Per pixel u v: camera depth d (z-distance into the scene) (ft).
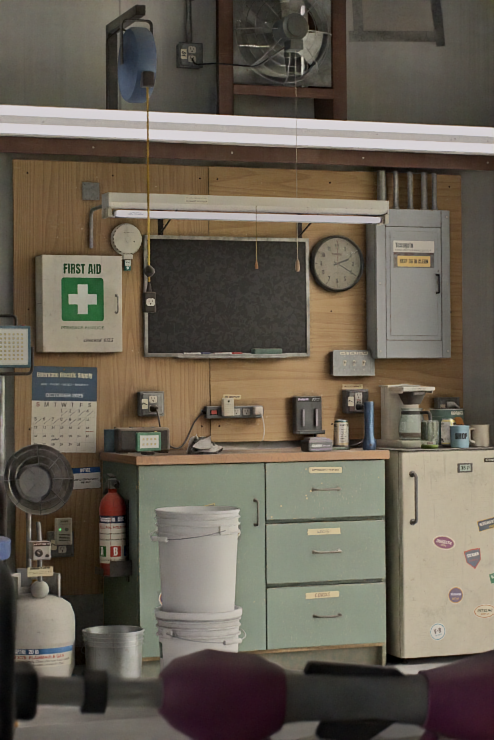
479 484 25.046
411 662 24.991
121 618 24.168
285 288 25.974
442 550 24.840
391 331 26.168
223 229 25.701
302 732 7.022
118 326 24.730
